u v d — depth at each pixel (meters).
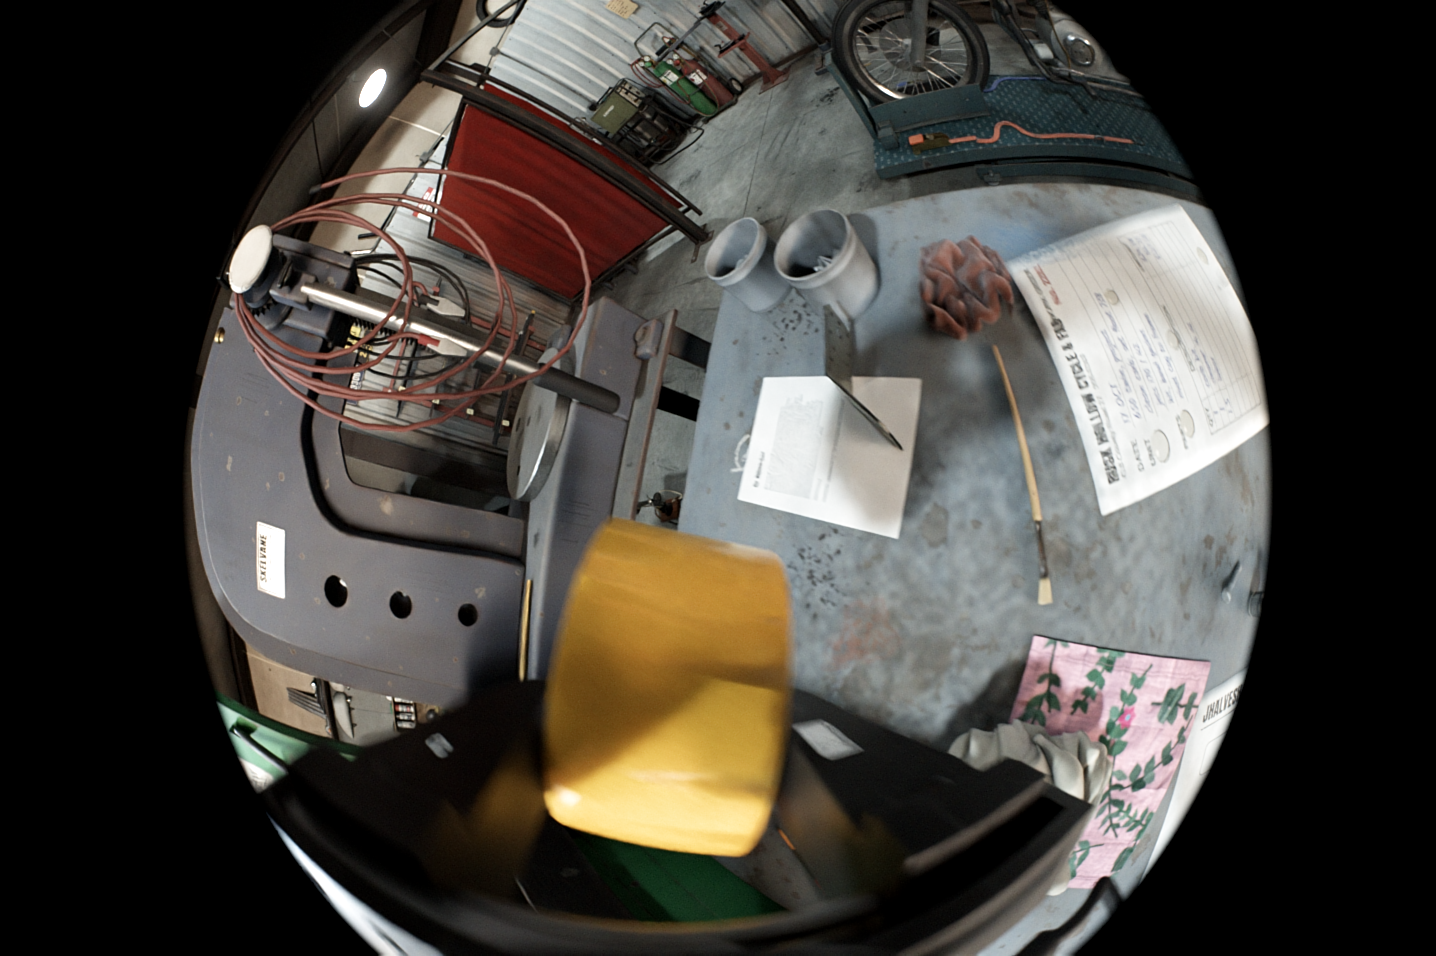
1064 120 0.535
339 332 0.291
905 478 0.286
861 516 0.307
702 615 0.096
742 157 2.152
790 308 0.405
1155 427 0.136
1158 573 0.124
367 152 1.511
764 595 0.106
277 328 0.181
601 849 0.328
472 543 0.485
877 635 0.278
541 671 0.463
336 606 0.286
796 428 0.370
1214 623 0.068
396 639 0.355
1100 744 0.121
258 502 0.183
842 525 0.320
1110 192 0.142
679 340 0.569
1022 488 0.218
